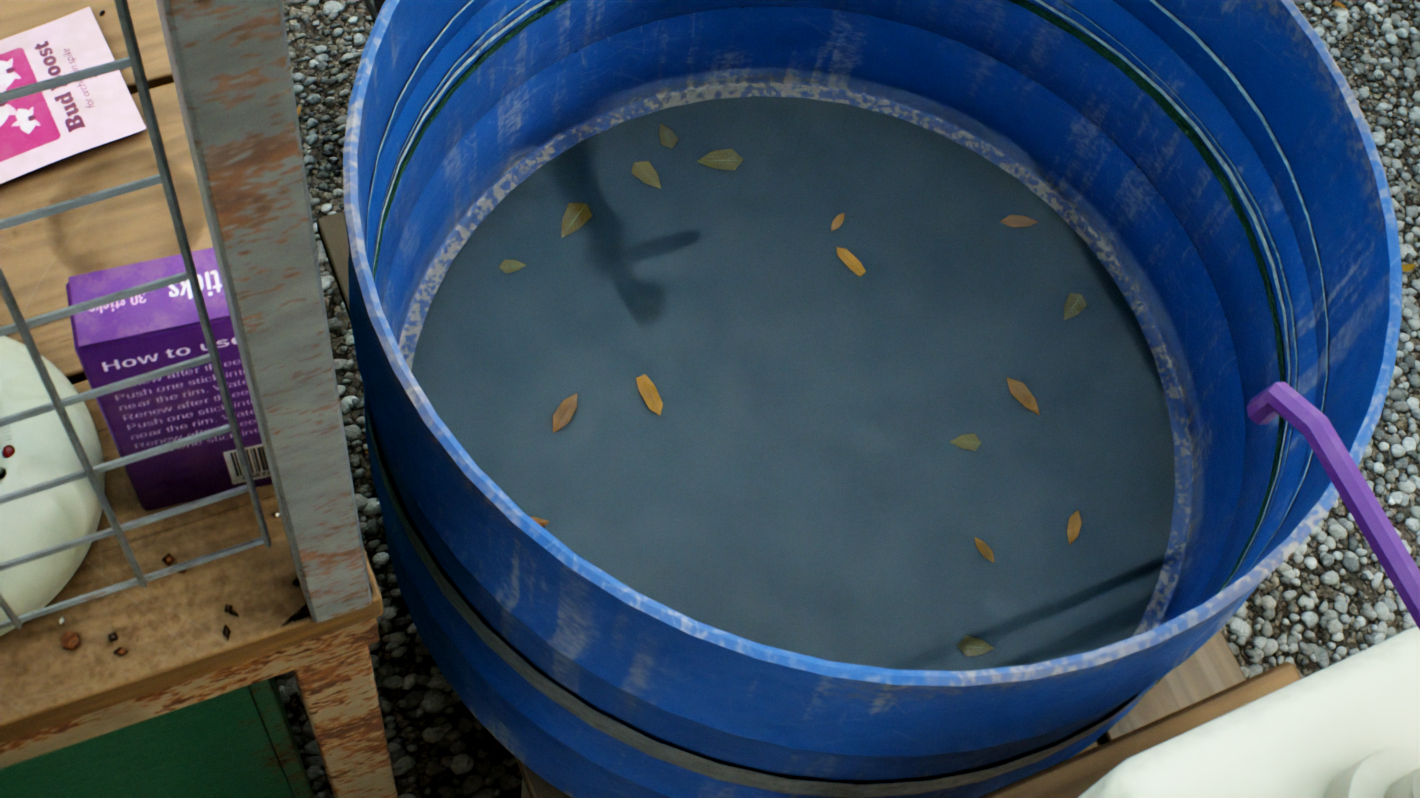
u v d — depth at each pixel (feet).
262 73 1.262
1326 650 5.501
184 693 2.331
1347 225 3.192
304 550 2.032
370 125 2.993
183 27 1.183
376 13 5.138
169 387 2.023
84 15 2.637
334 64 6.069
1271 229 3.497
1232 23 3.406
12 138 2.505
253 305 1.530
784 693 2.622
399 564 3.578
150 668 2.195
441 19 3.253
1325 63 3.196
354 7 6.196
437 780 4.961
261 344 1.593
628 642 2.663
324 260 5.694
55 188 2.505
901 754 2.823
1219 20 3.436
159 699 2.313
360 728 2.827
